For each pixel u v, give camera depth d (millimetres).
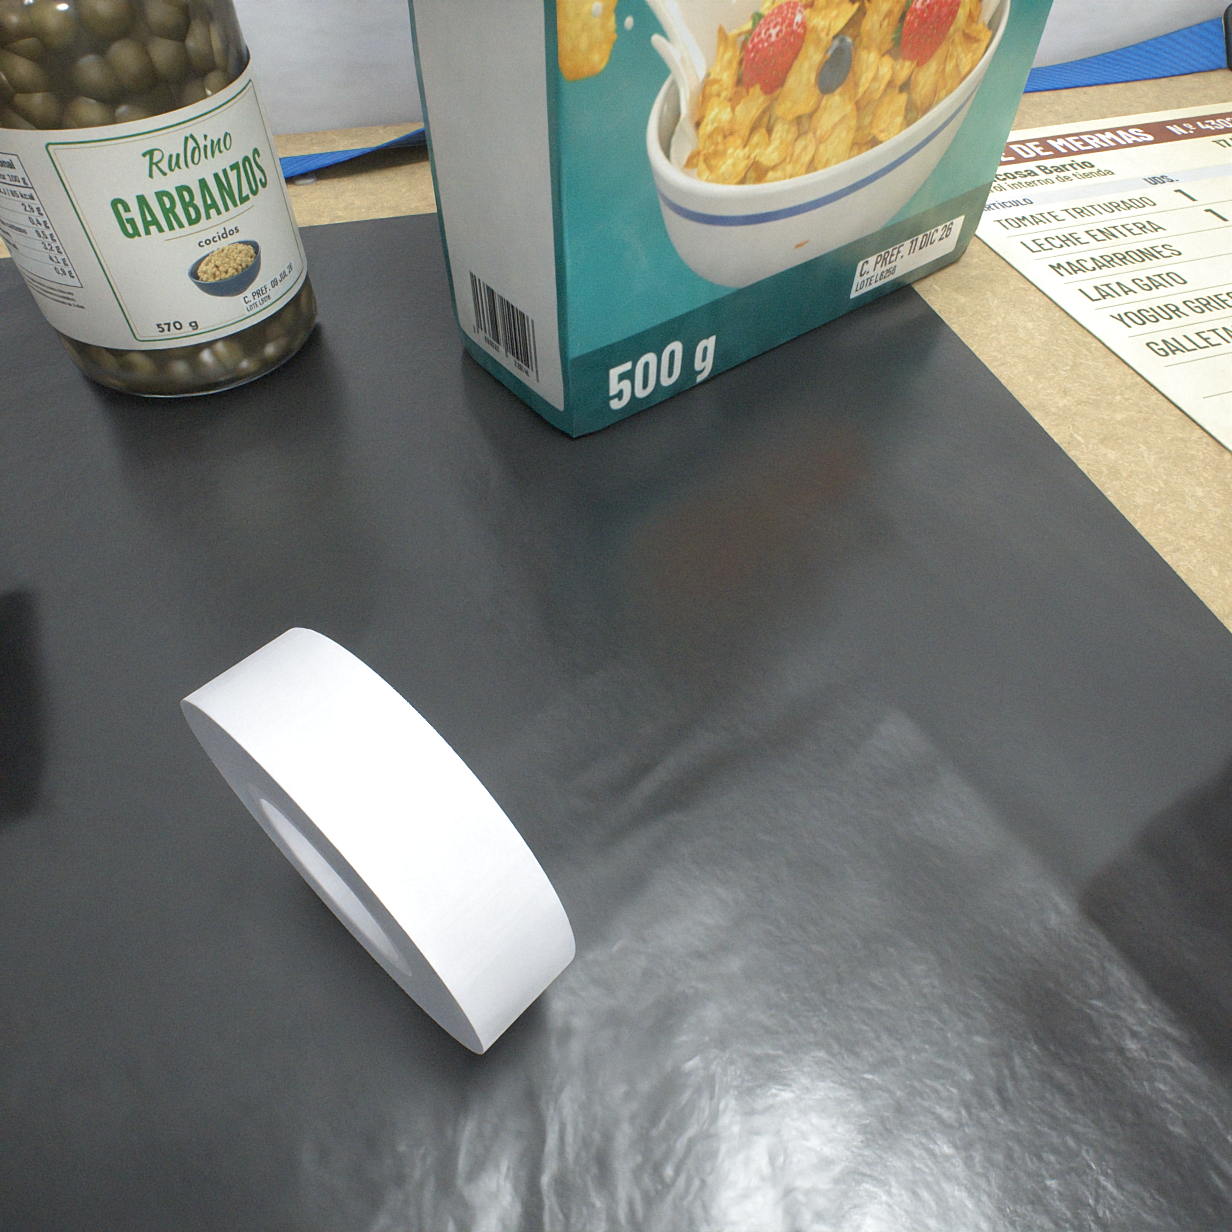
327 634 219
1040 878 183
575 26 184
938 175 296
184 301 248
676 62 204
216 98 225
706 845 186
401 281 321
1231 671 219
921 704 210
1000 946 174
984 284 333
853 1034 163
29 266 242
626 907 177
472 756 198
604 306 238
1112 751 203
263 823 162
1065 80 460
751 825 189
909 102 263
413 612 224
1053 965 172
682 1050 161
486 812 118
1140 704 212
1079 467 268
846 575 236
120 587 226
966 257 345
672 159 221
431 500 250
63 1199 144
